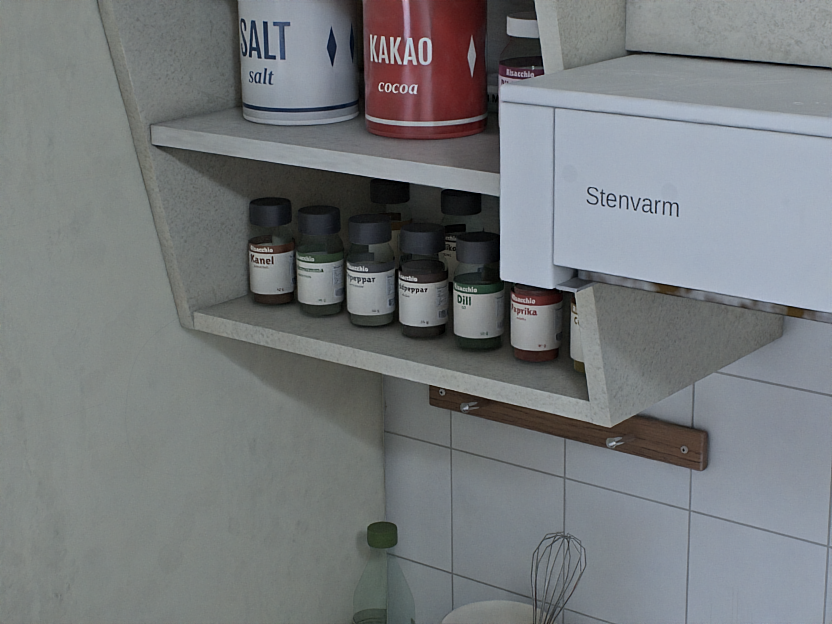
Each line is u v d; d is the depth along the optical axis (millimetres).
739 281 1101
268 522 1844
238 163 1685
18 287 1521
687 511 1743
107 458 1641
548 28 1246
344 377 1907
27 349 1541
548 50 1255
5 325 1517
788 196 1066
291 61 1547
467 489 1917
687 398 1711
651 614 1800
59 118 1527
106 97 1566
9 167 1492
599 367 1371
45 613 1610
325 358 1573
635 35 1308
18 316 1527
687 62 1265
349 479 1944
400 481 1977
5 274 1508
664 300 1431
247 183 1700
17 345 1531
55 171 1533
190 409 1720
